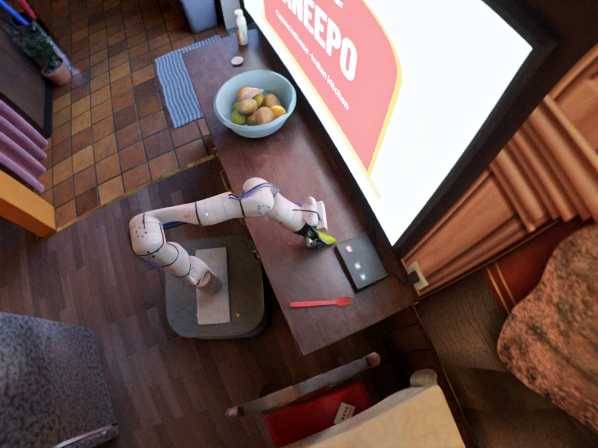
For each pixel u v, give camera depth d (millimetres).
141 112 2264
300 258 1156
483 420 887
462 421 1047
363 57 690
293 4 896
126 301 1796
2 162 1593
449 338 976
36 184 1914
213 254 1568
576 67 306
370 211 1167
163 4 2804
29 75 2101
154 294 1812
